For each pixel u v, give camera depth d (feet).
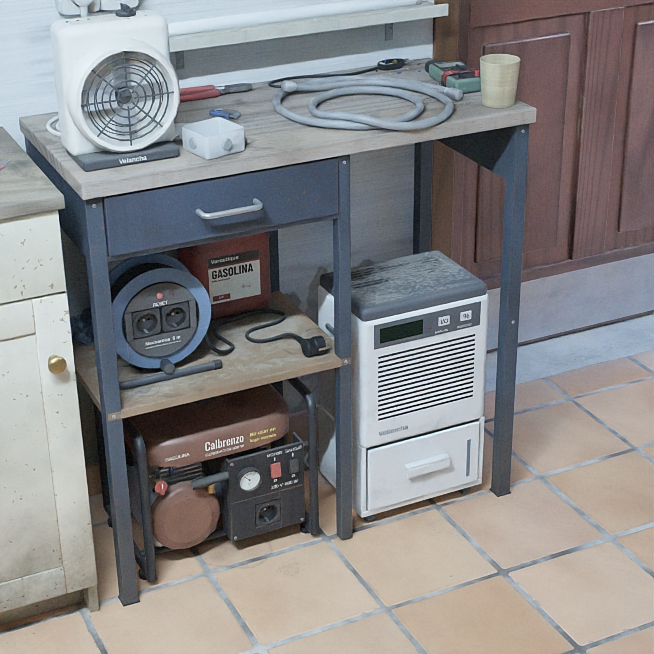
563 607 8.599
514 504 9.633
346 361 8.655
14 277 7.415
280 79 9.056
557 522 9.430
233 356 8.676
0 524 8.008
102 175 7.493
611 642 8.294
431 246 10.219
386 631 8.410
